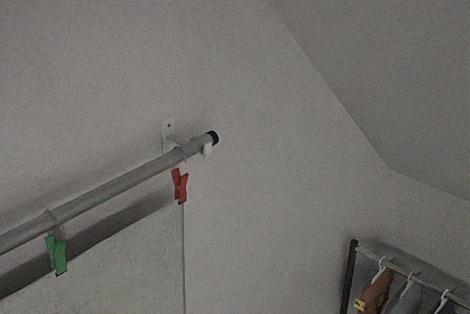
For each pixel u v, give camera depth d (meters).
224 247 1.372
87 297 0.939
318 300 1.956
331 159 1.637
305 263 1.765
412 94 1.216
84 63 0.872
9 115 0.811
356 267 2.123
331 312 2.094
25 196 0.882
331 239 1.850
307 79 1.377
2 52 0.770
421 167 1.754
